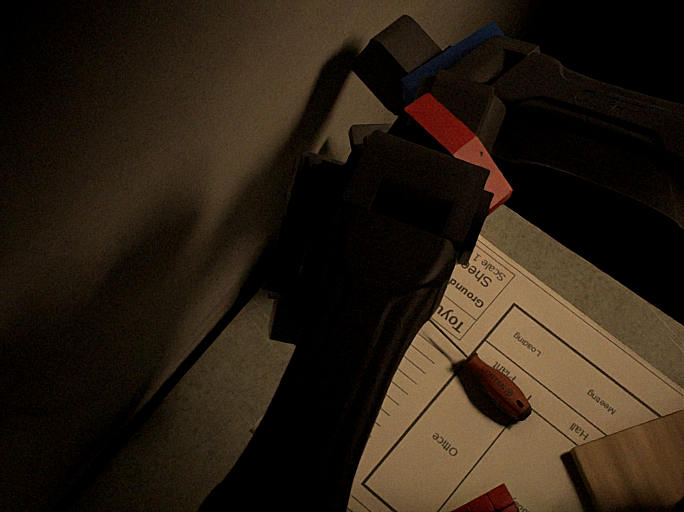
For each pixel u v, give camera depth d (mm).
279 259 697
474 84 593
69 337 701
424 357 948
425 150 533
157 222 708
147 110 594
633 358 956
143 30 535
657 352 960
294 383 456
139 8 519
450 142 574
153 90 585
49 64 482
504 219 1009
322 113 865
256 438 443
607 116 614
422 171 520
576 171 655
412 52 766
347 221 501
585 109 627
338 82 851
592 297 980
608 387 944
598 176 639
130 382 870
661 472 899
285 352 945
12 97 473
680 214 583
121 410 896
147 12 528
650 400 941
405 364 945
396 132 618
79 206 595
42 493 853
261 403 925
